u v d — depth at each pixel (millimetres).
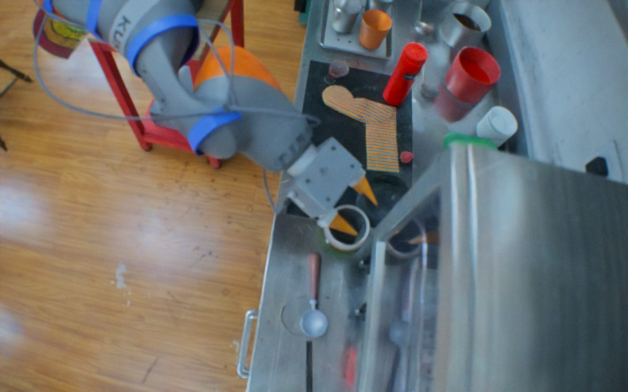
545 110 762
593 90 604
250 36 2017
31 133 1684
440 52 974
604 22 566
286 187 605
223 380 1392
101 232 1551
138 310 1453
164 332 1434
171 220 1604
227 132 519
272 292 706
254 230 1625
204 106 505
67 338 1373
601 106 580
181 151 1725
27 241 1494
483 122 839
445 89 926
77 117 1740
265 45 2001
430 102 905
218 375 1397
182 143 1587
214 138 527
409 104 893
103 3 497
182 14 518
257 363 656
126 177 1653
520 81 868
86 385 1316
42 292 1426
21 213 1536
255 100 533
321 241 705
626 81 515
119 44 522
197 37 576
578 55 650
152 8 496
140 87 1833
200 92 530
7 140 1657
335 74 894
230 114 514
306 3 1959
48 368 1317
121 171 1661
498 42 968
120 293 1469
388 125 860
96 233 1547
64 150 1670
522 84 866
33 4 2011
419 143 857
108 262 1509
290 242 745
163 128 1592
